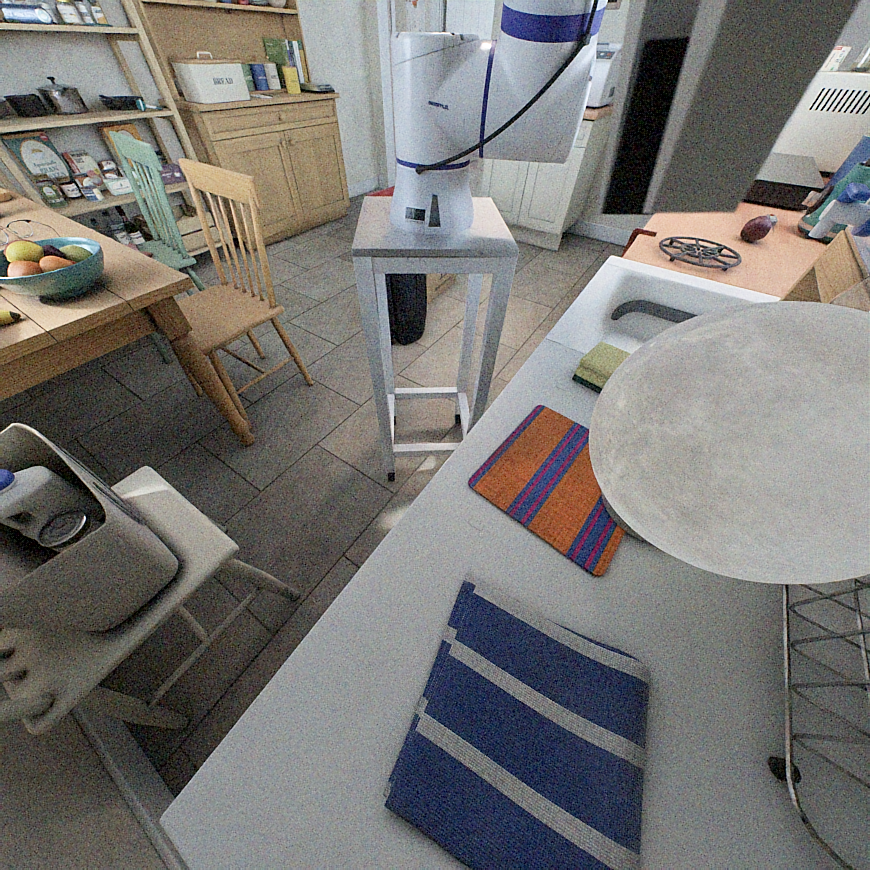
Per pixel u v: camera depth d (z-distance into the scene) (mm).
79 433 1504
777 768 216
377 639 264
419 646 261
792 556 179
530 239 3008
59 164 1945
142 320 951
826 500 161
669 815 207
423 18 4203
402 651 259
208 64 2023
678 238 861
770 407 169
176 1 1970
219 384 1215
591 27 483
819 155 1344
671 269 767
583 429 409
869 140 1112
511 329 2131
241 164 2412
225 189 1176
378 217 788
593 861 187
